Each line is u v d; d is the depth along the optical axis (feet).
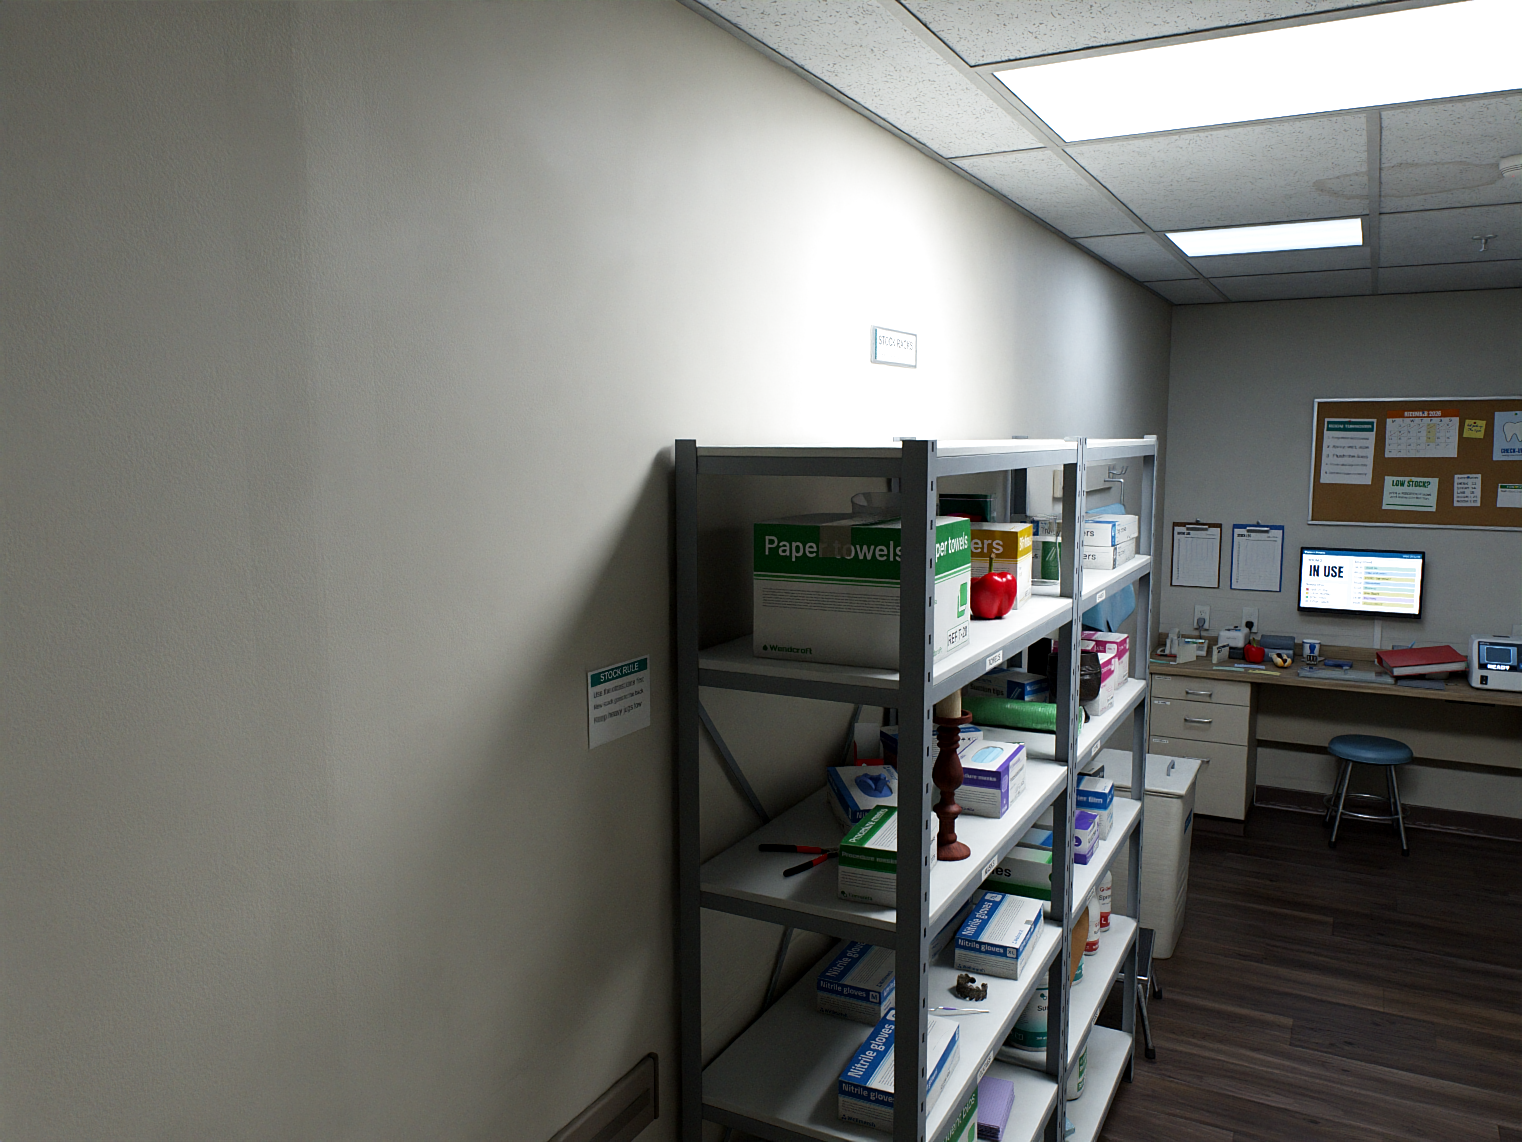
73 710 3.034
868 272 7.539
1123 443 8.716
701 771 5.964
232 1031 3.523
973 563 7.123
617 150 5.028
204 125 3.277
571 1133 5.030
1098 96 6.947
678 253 5.505
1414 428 16.985
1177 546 18.721
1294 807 18.311
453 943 4.375
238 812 3.500
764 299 6.294
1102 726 8.661
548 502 4.737
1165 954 13.123
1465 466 16.737
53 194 2.917
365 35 3.770
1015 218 10.437
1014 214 10.403
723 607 6.075
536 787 4.768
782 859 5.975
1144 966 11.294
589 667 5.050
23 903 2.946
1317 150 8.314
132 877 3.206
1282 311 17.687
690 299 5.622
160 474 3.215
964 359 9.373
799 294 6.667
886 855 5.344
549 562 4.764
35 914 2.975
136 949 3.228
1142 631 10.279
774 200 6.334
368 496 3.886
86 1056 3.116
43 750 2.970
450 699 4.289
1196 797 17.233
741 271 6.052
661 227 5.364
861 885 5.409
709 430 5.850
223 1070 3.502
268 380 3.512
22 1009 2.958
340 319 3.742
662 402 5.452
